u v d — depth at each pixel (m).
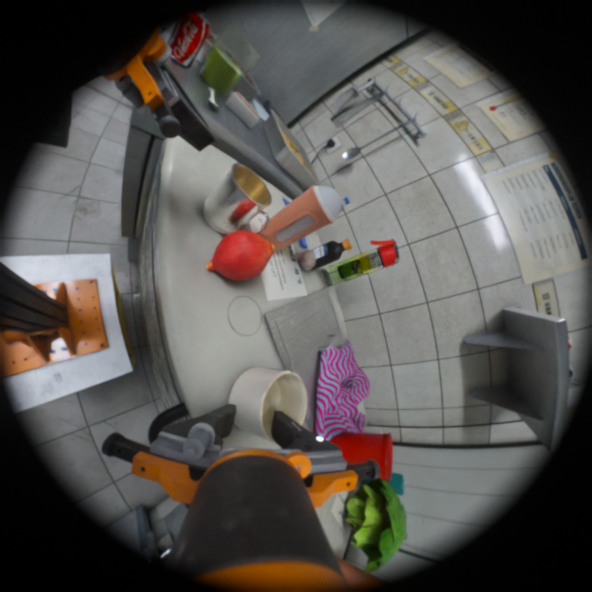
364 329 0.638
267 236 0.285
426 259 0.475
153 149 0.218
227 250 0.162
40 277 0.157
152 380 0.583
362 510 0.217
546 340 0.169
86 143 0.404
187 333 0.146
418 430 0.492
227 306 0.198
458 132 0.315
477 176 0.320
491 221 0.322
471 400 0.377
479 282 0.370
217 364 0.163
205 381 0.145
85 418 0.310
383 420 0.589
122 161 0.593
